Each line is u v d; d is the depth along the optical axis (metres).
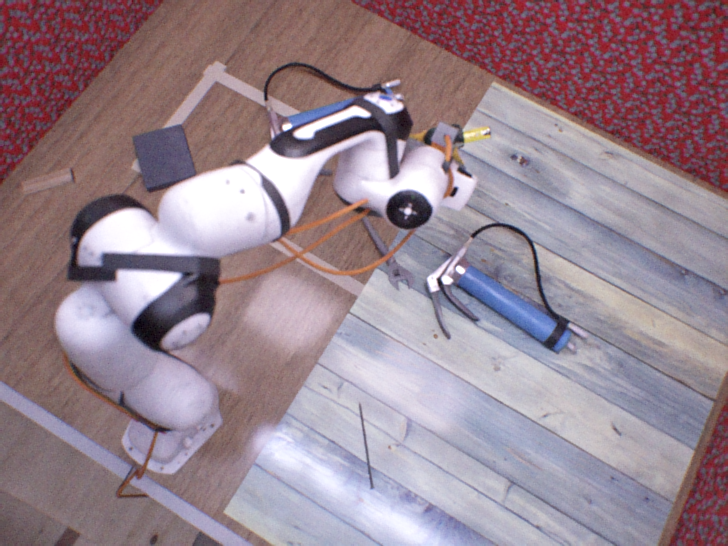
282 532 1.299
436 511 1.324
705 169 1.567
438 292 1.445
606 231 1.546
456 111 1.640
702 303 1.497
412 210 0.942
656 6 1.268
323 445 1.357
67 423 1.353
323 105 1.629
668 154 1.590
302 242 1.507
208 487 1.324
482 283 1.428
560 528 1.325
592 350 1.449
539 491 1.346
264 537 1.295
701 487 1.328
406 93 1.651
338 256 1.499
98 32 1.551
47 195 1.518
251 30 1.693
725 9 1.200
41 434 2.063
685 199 1.582
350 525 1.309
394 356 1.425
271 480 1.330
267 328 1.437
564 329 1.404
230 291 1.461
